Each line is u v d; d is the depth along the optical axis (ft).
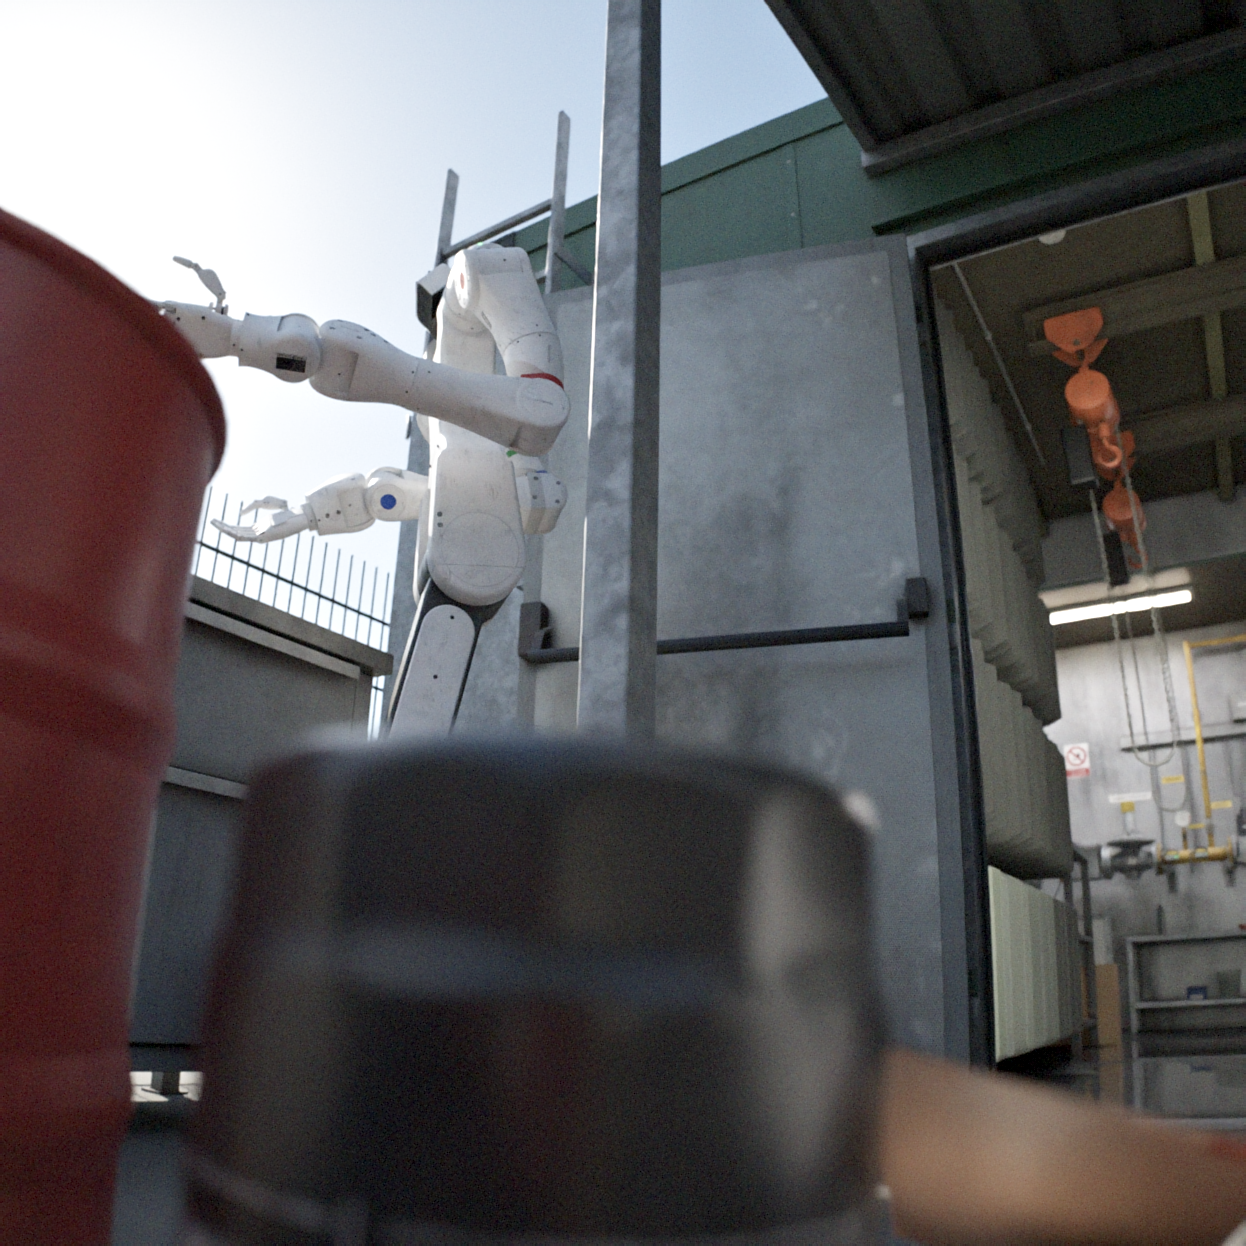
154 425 1.592
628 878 0.637
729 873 0.657
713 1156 0.593
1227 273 9.887
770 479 7.587
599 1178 0.570
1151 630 19.103
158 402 1.602
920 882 6.364
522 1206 0.561
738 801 0.672
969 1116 0.908
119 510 1.500
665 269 9.636
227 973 0.702
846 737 6.811
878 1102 0.721
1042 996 9.344
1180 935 16.539
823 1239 0.629
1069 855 12.402
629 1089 0.588
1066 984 10.820
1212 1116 5.709
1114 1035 13.629
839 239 8.561
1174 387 12.626
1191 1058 10.304
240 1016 0.668
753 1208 0.597
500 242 11.171
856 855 0.753
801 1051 0.644
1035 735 10.856
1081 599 17.739
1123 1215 0.944
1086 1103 0.778
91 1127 1.341
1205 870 17.575
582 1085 0.583
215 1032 0.693
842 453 7.463
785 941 0.670
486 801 0.645
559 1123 0.576
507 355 4.971
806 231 8.792
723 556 7.516
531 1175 0.566
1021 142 7.778
